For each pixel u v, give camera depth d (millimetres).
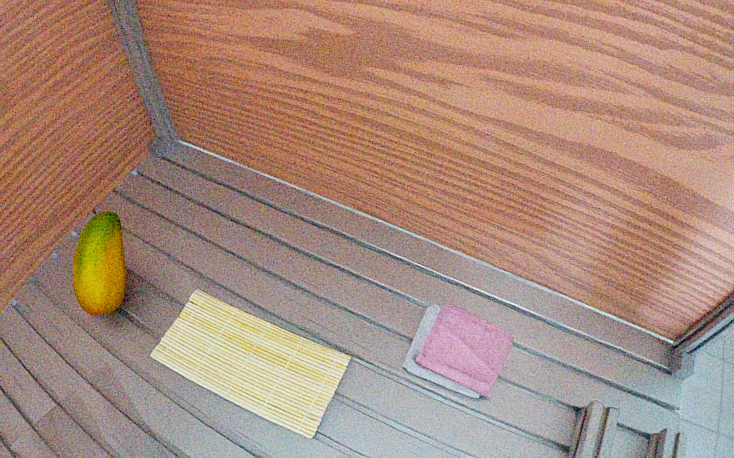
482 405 479
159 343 520
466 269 602
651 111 329
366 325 546
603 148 385
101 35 541
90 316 537
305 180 675
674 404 460
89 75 553
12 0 377
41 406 446
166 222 650
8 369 472
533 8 322
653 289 476
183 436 446
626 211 421
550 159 429
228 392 475
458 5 355
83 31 508
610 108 351
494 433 456
